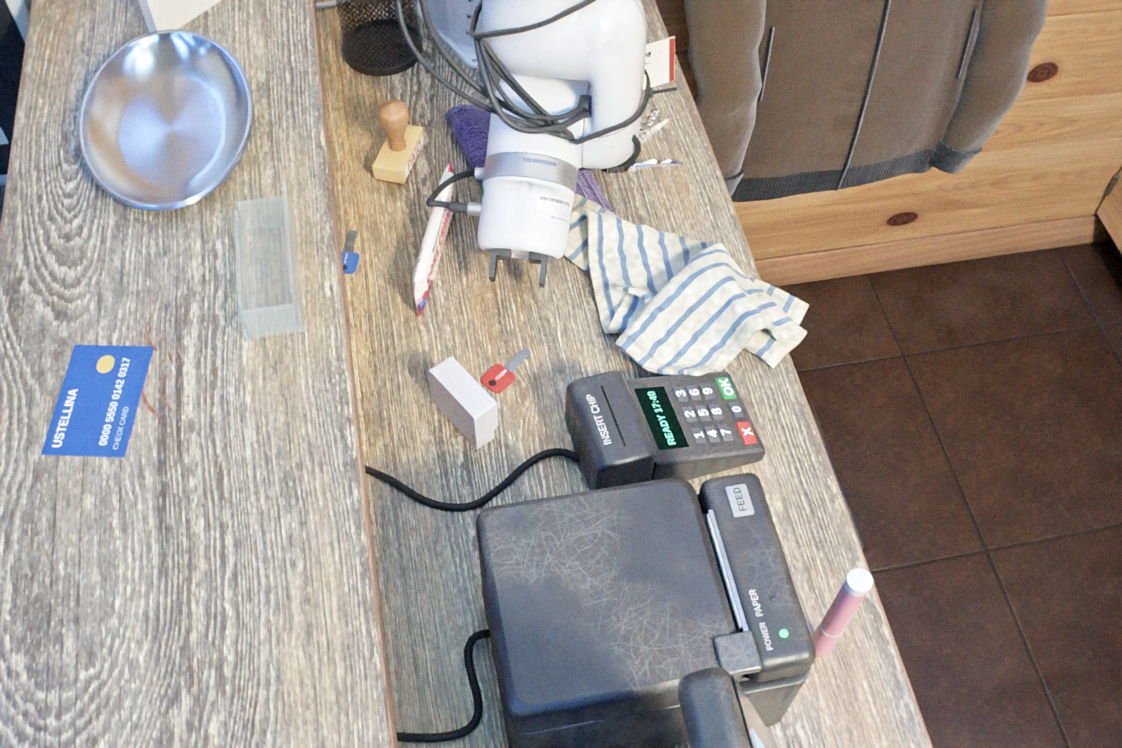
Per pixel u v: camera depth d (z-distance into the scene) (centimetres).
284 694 60.8
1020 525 184.0
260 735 59.5
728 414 88.4
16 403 71.0
